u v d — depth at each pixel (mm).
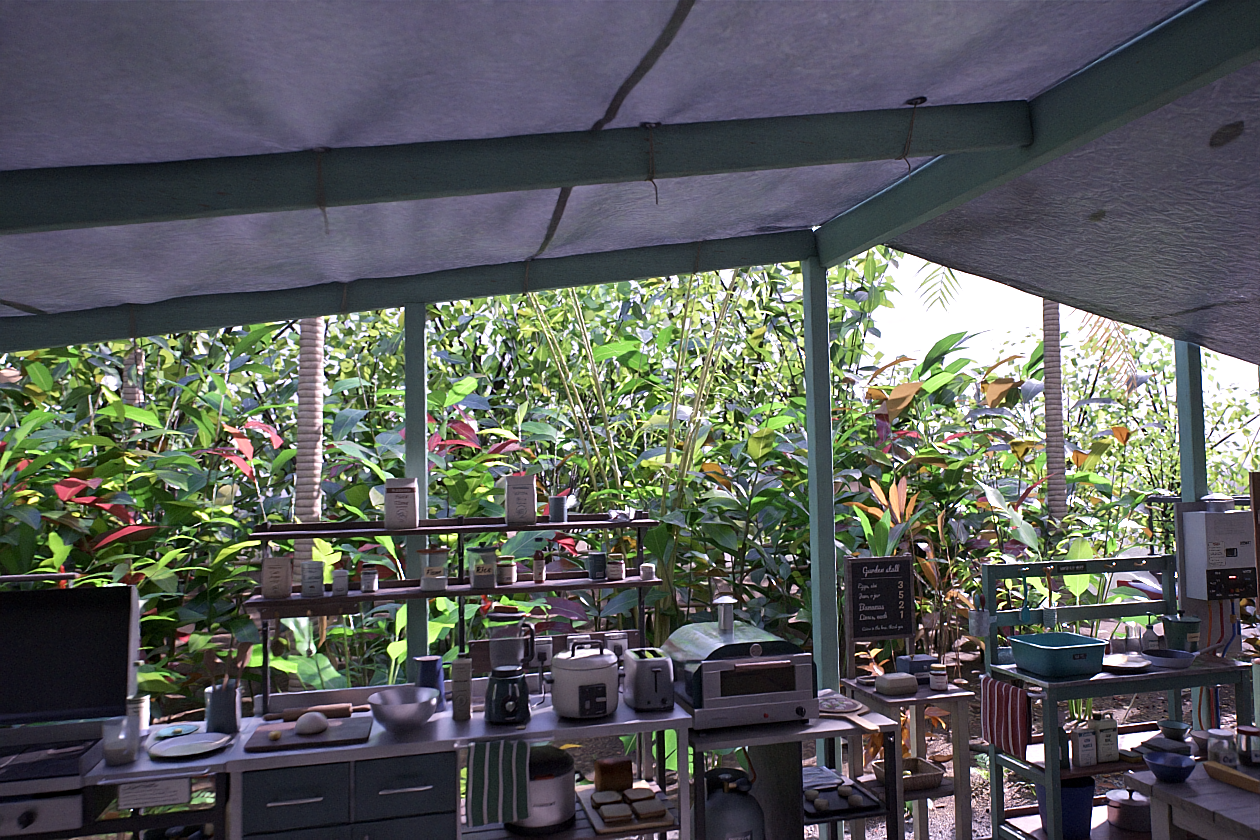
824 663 4065
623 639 3708
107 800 2898
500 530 3505
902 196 3468
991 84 2525
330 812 2934
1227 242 3362
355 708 3341
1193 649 4256
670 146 2439
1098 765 3927
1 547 6075
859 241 3798
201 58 1553
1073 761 3942
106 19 1341
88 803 2764
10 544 6266
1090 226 3526
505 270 3809
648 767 3749
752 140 2503
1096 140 2899
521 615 3249
